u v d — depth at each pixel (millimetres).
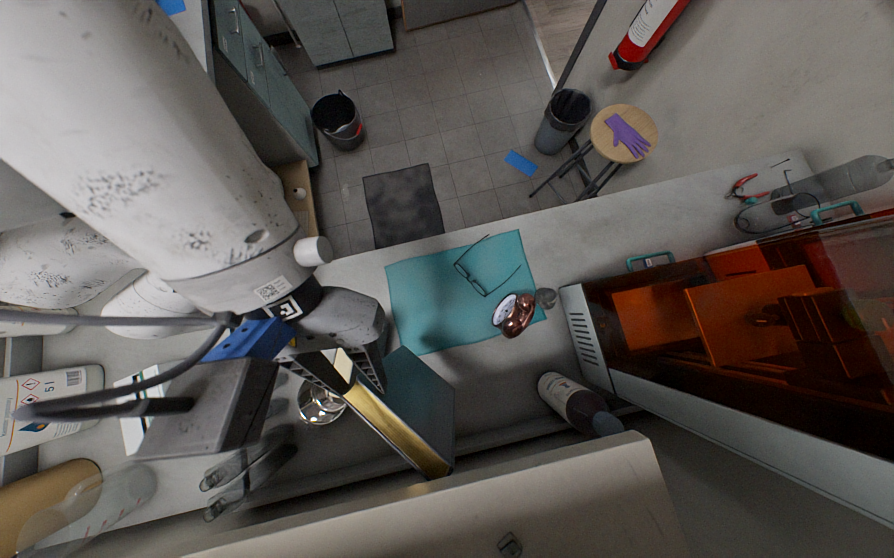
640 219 670
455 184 1655
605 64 1260
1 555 463
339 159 1711
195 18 830
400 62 1833
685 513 322
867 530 260
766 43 717
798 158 687
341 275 667
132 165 78
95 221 85
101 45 67
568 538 194
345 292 180
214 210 97
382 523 200
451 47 1842
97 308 670
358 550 197
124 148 75
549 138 1524
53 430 545
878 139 583
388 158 1702
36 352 644
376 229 1611
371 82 1810
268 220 116
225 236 102
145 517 582
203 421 97
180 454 92
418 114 1754
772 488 327
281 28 1798
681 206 673
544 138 1553
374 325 174
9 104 62
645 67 1069
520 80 1778
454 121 1736
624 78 1177
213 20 921
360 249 1597
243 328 137
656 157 1115
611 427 382
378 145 1721
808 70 657
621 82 1197
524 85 1770
